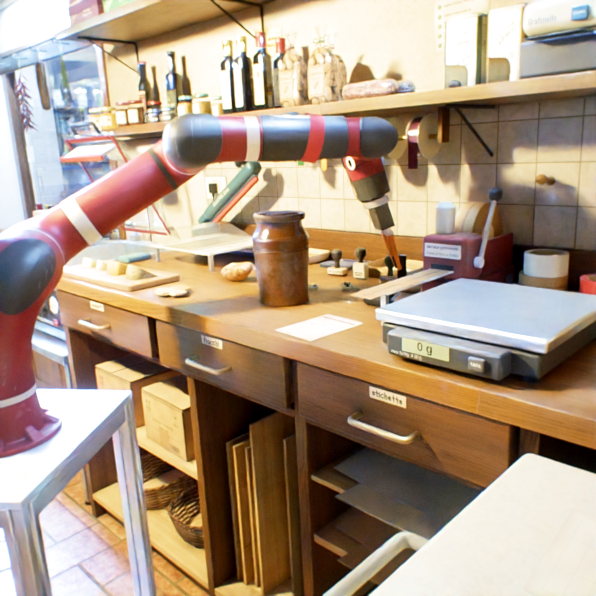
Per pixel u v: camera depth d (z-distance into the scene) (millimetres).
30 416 1096
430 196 1616
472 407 868
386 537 1228
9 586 1785
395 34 1603
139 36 2332
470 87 1205
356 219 1815
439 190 1593
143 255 2031
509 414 827
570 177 1350
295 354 1119
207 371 1292
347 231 1858
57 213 1226
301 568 1466
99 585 1774
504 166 1453
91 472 2062
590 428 751
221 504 1573
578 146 1324
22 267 1021
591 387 842
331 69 1521
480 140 1415
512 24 1306
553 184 1380
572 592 515
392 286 1174
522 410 812
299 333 1148
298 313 1293
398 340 958
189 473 1581
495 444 865
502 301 1030
